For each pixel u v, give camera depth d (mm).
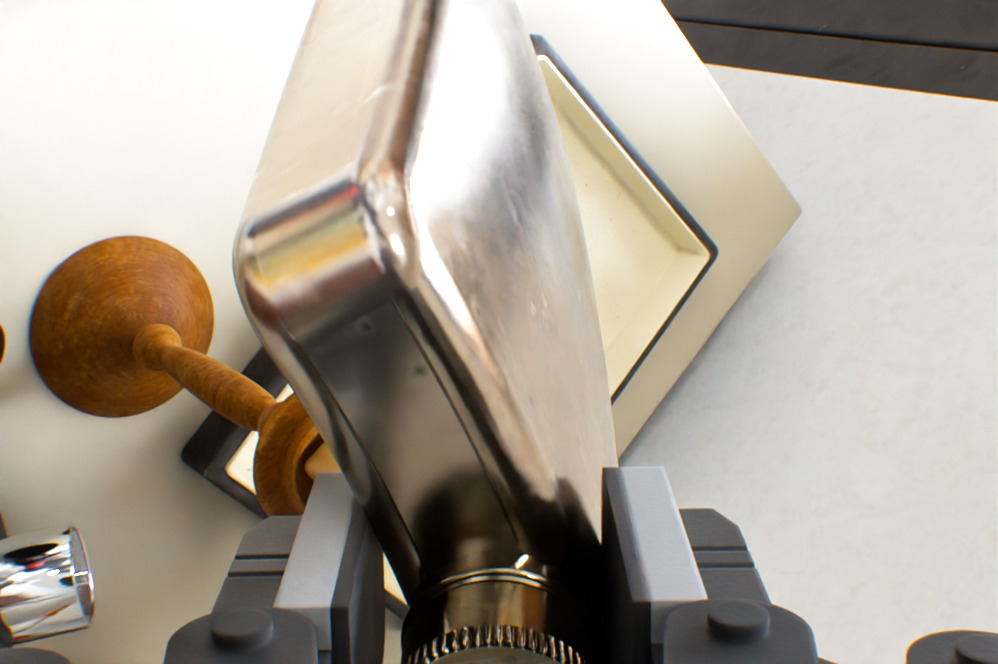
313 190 137
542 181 195
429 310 134
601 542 167
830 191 670
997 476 530
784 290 648
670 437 634
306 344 136
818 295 635
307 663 117
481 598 142
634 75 567
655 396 616
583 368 185
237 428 481
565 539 150
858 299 620
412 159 140
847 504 559
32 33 435
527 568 147
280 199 139
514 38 217
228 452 480
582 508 160
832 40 773
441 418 140
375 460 142
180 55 461
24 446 463
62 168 449
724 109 598
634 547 140
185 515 502
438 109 154
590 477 170
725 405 626
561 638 140
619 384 571
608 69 559
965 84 695
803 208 674
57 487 473
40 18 435
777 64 788
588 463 171
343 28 177
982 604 504
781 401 610
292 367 138
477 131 165
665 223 581
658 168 586
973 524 524
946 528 529
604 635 159
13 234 445
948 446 550
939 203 627
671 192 565
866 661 515
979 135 638
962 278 595
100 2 443
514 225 167
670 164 589
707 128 595
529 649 136
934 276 604
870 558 539
